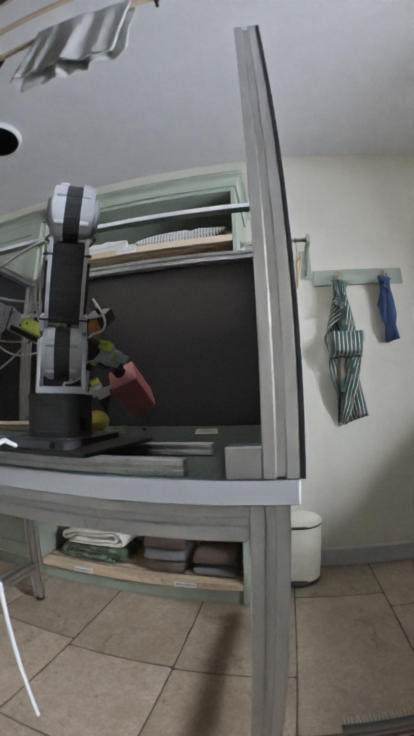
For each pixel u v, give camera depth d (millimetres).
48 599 1371
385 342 1900
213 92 1584
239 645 1108
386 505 1779
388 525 1759
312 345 1976
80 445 438
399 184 1996
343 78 1435
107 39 747
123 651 1045
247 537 349
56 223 447
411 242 1939
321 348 1965
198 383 1407
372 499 1799
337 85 1491
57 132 1759
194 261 1436
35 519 392
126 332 1490
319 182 2096
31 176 2145
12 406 1452
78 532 1711
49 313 505
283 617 329
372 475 1819
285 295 366
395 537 1740
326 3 979
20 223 1919
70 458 396
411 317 1888
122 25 796
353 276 1960
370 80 1420
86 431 509
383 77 1381
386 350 1894
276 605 332
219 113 1751
